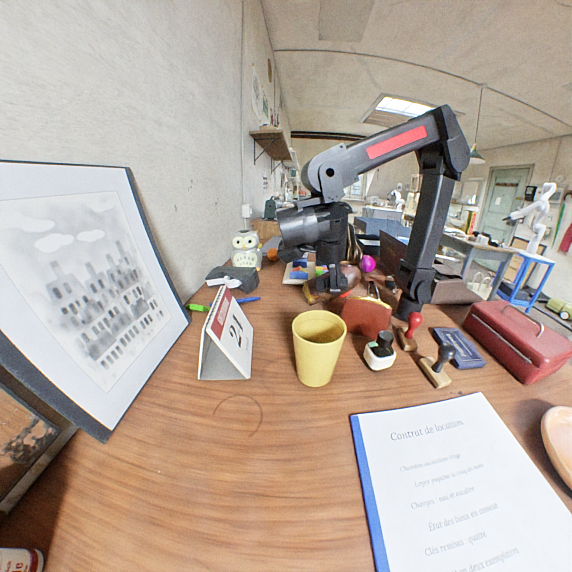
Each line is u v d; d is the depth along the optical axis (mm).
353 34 942
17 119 88
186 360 301
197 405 227
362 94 1883
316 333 296
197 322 402
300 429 209
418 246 336
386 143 232
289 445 190
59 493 92
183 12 244
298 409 236
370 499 129
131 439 164
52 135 124
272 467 165
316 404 243
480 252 1434
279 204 1281
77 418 130
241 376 282
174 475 142
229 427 205
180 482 137
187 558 82
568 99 835
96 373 169
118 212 234
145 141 277
